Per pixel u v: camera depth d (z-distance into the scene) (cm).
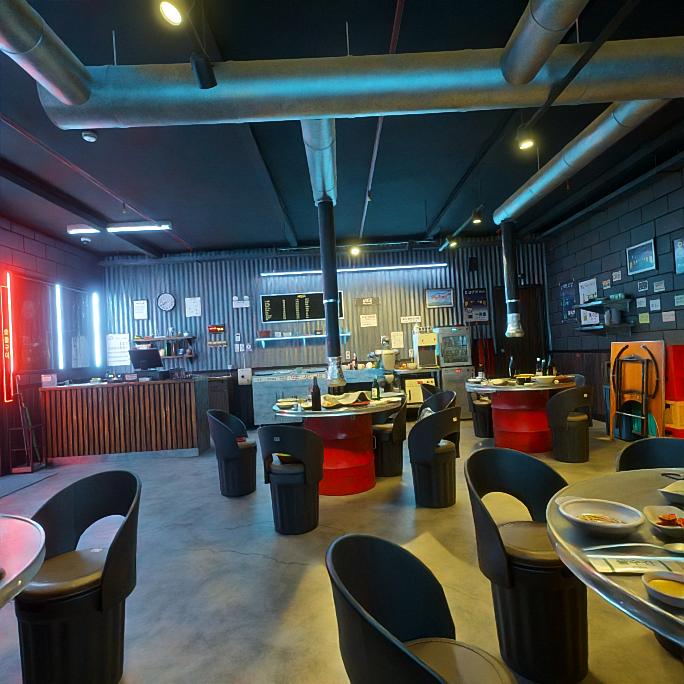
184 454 534.5
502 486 185.7
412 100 235.5
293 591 217.5
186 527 309.0
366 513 314.3
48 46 194.4
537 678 151.6
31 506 380.4
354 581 108.2
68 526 180.8
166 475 453.0
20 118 319.6
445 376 674.3
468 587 212.3
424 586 116.8
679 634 69.6
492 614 190.6
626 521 102.9
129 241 618.4
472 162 437.3
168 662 173.1
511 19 249.0
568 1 177.9
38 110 310.7
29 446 508.8
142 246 658.7
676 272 459.0
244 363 721.1
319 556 252.7
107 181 433.9
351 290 731.3
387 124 353.7
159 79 226.4
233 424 404.0
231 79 226.8
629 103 271.4
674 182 457.0
